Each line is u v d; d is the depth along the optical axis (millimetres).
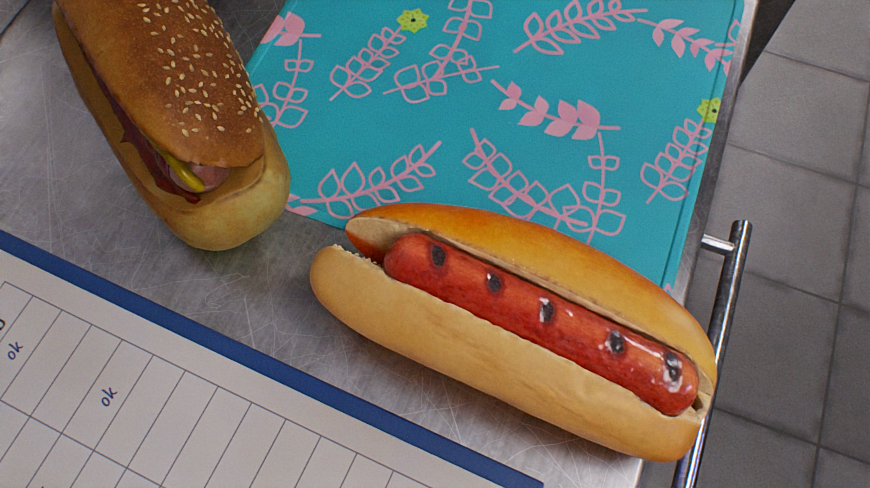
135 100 252
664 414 244
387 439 282
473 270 254
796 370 1284
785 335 1313
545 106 355
